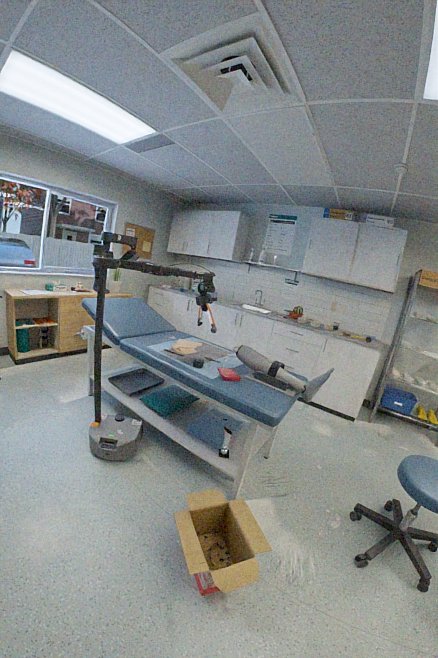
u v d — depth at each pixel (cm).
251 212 341.2
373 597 75.4
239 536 90.0
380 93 87.1
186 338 190.8
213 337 323.9
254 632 62.6
